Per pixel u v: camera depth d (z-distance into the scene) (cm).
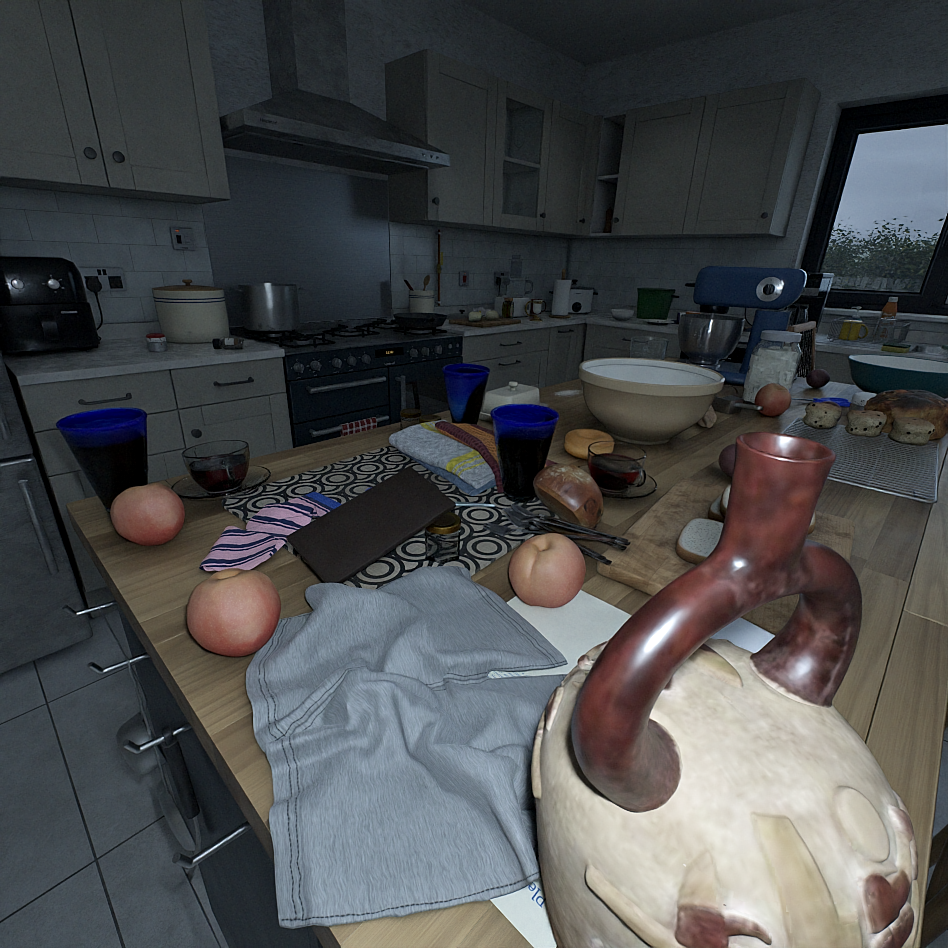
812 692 23.2
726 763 20.0
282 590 55.4
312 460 90.8
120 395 164.5
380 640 47.2
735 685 23.4
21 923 100.9
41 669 161.7
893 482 84.1
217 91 208.9
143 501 59.1
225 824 58.5
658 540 64.4
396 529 56.9
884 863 18.3
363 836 31.9
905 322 268.0
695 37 310.1
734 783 19.4
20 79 147.4
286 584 56.4
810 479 16.3
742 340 280.0
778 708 22.4
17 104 148.4
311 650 45.4
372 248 280.4
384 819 32.9
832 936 17.0
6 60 144.4
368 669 40.6
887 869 18.1
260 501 74.2
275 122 182.4
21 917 101.8
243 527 67.9
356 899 28.7
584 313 379.5
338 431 226.5
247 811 35.7
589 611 53.6
